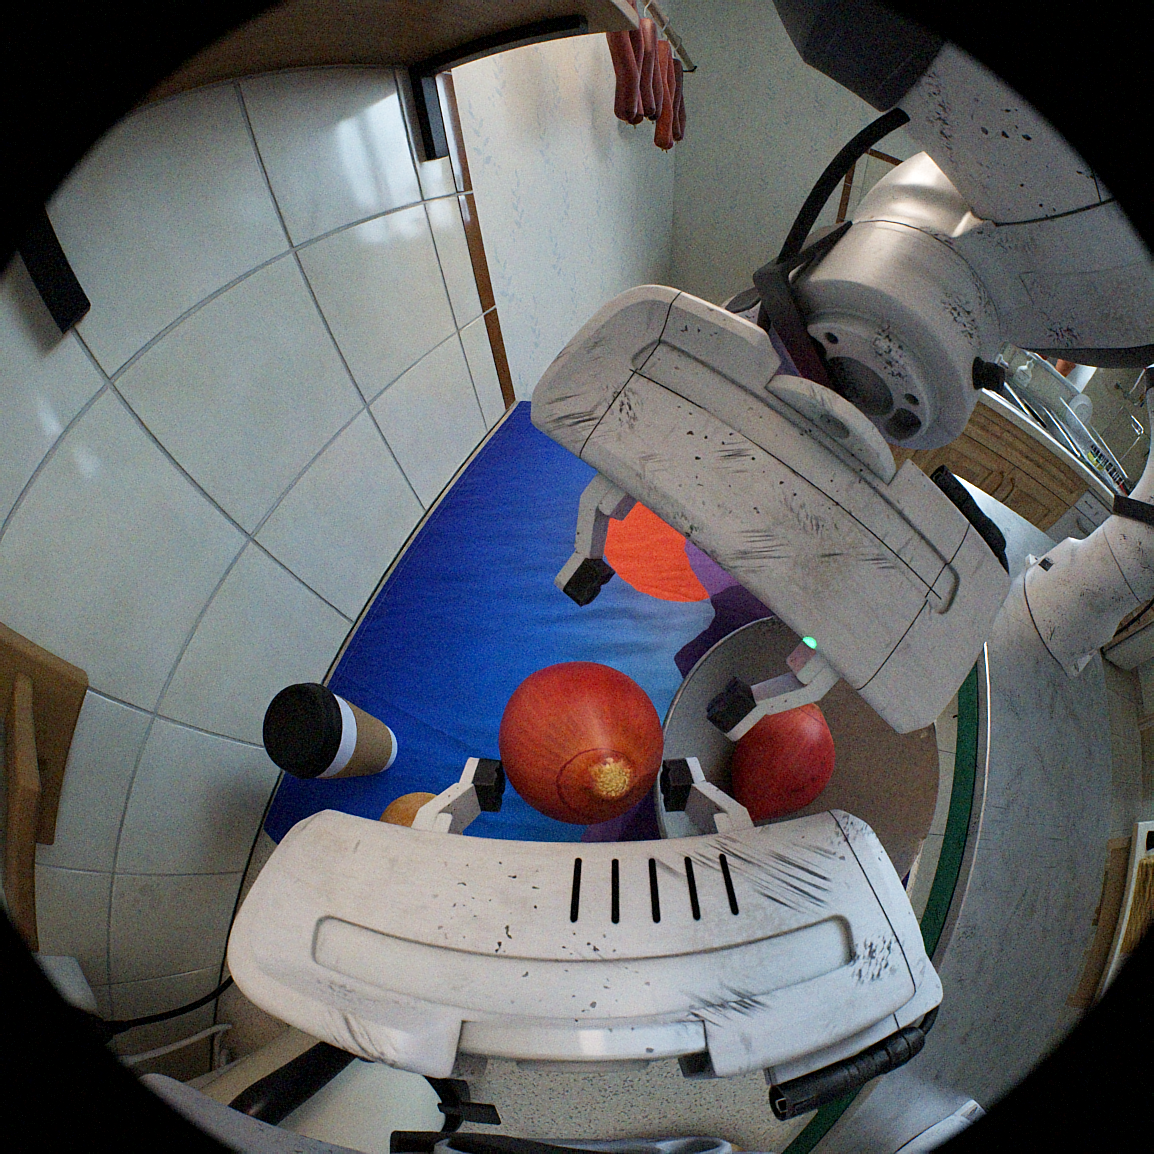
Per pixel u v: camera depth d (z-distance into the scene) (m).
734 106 0.478
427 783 0.257
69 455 0.058
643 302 0.105
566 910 0.073
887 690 0.094
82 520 0.076
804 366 0.114
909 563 0.091
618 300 0.109
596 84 0.254
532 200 0.333
